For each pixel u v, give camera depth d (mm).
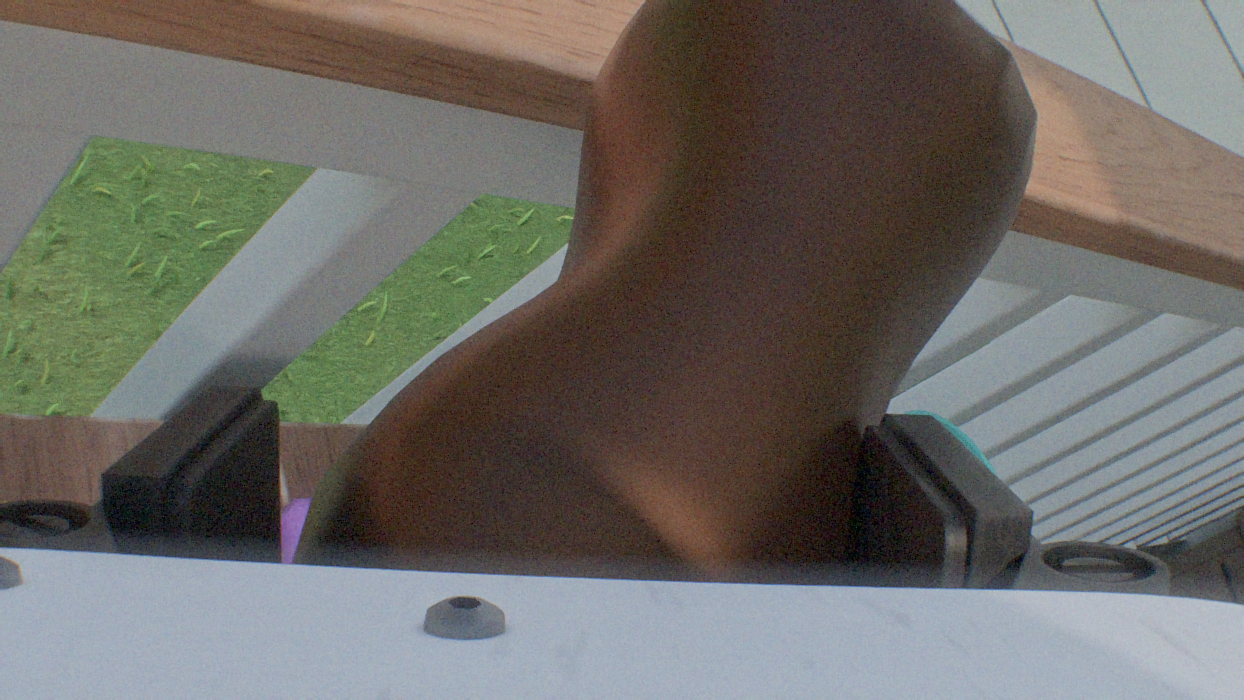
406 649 62
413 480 134
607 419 135
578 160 433
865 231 156
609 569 128
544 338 145
